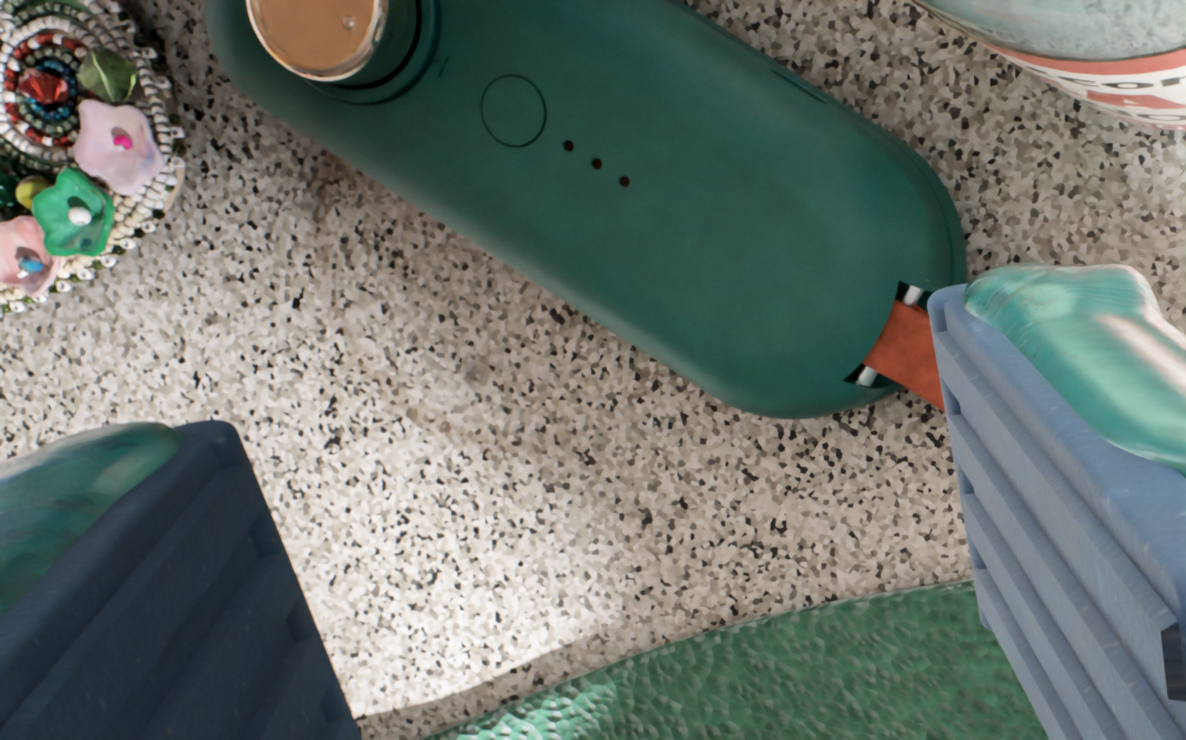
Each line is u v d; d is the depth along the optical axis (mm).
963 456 86
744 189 185
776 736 223
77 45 225
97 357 242
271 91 198
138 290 239
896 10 206
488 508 232
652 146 187
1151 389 64
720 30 203
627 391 224
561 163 190
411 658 239
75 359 243
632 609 229
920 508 217
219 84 230
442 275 227
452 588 235
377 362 232
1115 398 64
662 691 226
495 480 231
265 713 75
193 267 236
